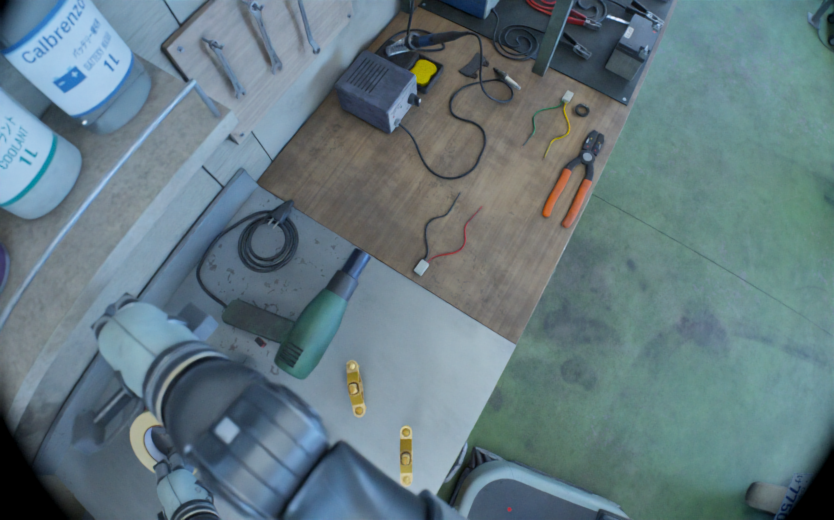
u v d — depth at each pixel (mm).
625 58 871
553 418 1427
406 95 819
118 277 608
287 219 785
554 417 1428
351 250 770
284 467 201
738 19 2155
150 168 362
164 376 240
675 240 1673
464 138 859
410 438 602
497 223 790
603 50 946
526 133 864
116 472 620
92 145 371
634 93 905
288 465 203
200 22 503
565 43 935
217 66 568
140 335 259
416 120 874
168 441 644
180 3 479
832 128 1897
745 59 2043
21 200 312
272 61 646
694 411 1425
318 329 654
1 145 270
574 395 1455
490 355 703
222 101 613
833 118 1921
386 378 689
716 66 2017
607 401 1446
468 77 916
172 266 696
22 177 300
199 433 219
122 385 262
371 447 649
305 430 213
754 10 2192
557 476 1356
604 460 1372
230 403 233
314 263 760
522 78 916
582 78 914
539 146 853
